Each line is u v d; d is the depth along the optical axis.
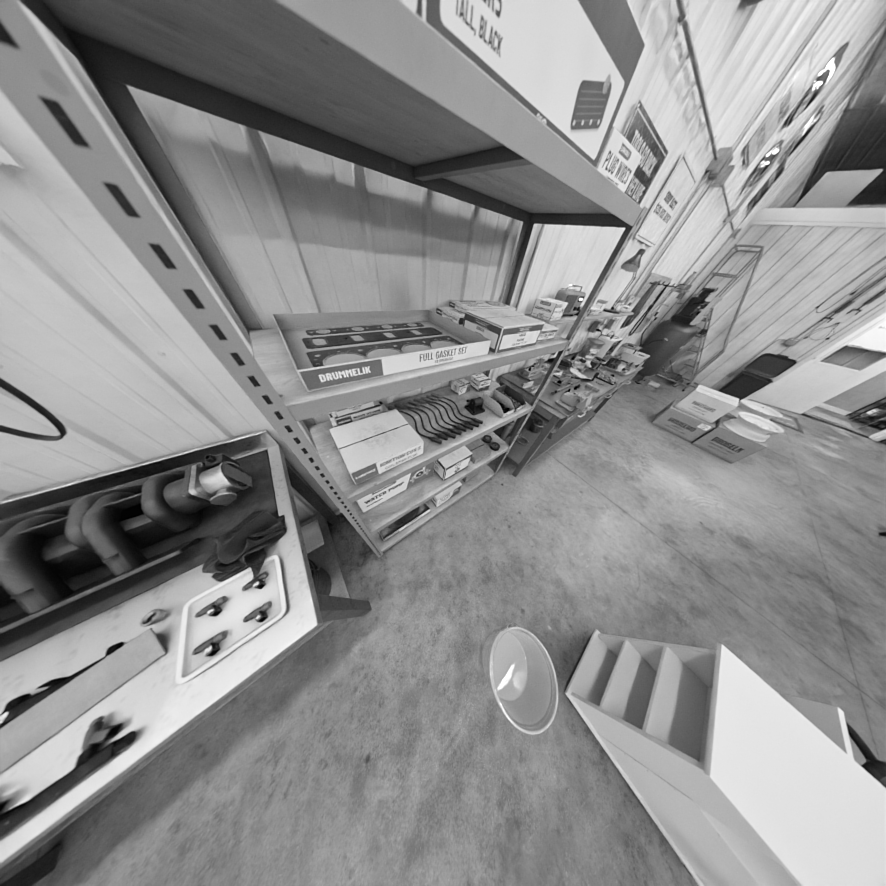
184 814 0.703
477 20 0.248
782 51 1.200
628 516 1.813
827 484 2.513
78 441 0.529
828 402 4.425
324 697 0.914
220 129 0.393
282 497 0.686
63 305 0.411
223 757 0.785
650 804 0.767
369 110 0.346
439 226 0.720
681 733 0.663
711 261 3.542
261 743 0.816
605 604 1.306
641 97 0.851
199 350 0.565
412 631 1.105
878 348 3.239
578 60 0.331
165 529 0.533
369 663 1.003
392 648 1.050
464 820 0.755
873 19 1.560
